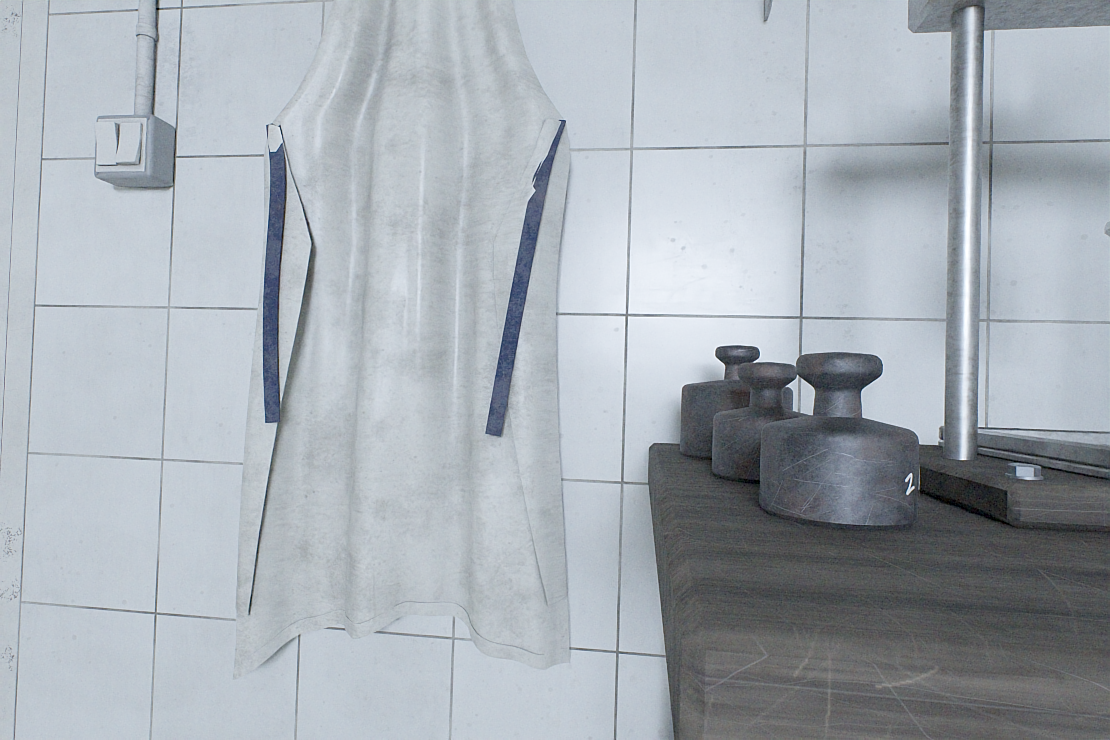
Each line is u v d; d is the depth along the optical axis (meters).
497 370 0.724
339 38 0.784
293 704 0.825
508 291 0.733
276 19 0.852
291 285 0.764
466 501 0.772
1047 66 0.727
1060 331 0.719
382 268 0.759
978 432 0.482
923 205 0.741
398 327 0.758
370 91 0.806
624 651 0.773
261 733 0.830
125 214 0.874
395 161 0.765
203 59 0.864
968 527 0.322
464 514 0.774
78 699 0.865
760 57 0.769
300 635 0.826
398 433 0.758
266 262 0.764
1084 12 0.448
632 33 0.790
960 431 0.439
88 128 0.884
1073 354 0.716
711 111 0.775
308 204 0.785
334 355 0.798
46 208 0.890
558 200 0.748
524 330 0.727
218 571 0.843
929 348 0.736
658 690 0.766
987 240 0.731
